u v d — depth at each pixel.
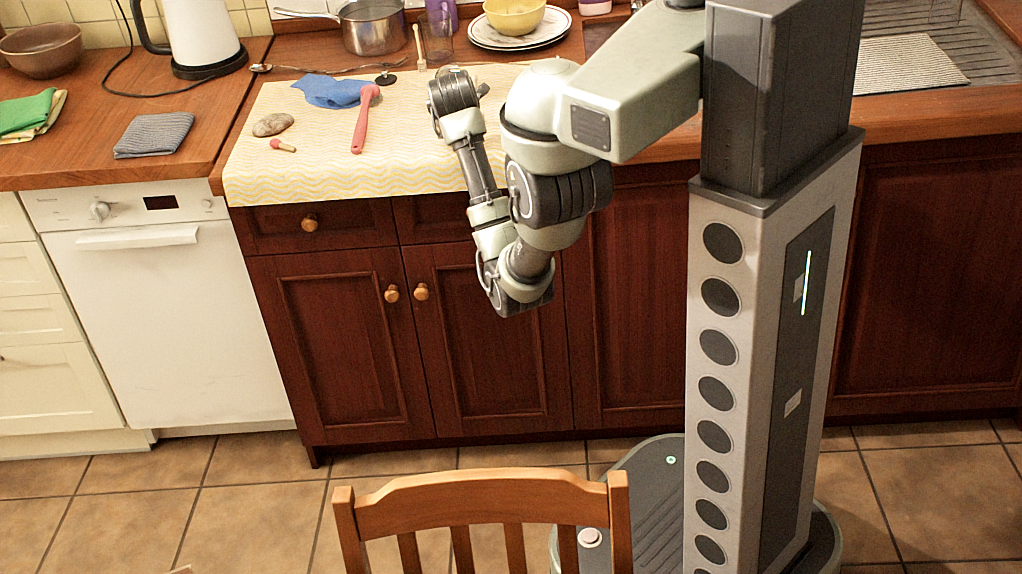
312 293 2.179
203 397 2.467
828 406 2.362
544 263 1.525
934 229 2.053
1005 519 2.232
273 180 1.947
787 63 1.173
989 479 2.323
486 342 2.258
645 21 1.282
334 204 2.040
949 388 2.323
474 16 2.456
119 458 2.657
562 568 1.385
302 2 2.449
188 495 2.526
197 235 2.169
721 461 1.563
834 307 1.543
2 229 2.160
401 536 1.365
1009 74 1.990
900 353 2.259
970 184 1.987
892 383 2.321
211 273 2.232
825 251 1.427
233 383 2.437
